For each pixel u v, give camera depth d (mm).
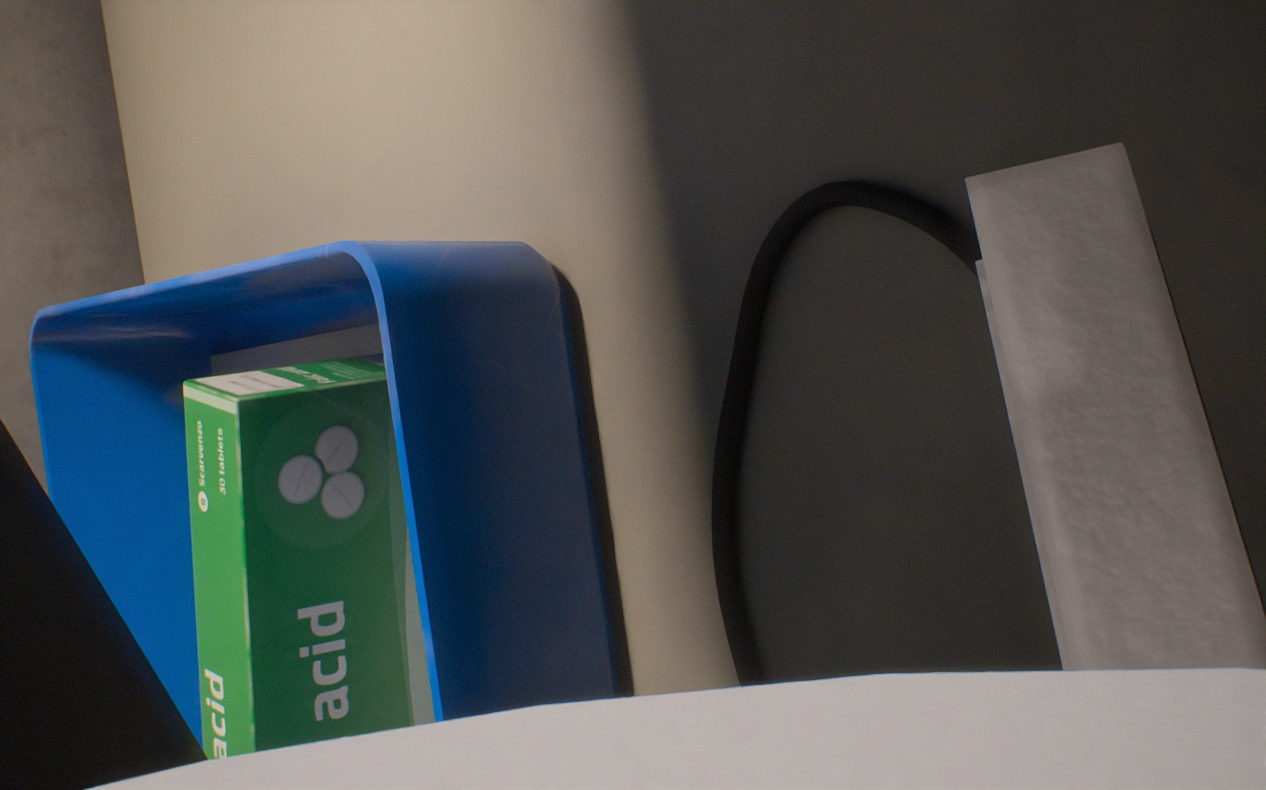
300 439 496
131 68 639
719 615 460
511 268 476
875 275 412
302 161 570
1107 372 57
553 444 477
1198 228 353
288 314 576
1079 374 58
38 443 642
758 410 442
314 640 505
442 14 512
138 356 610
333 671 509
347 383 501
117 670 73
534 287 477
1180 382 57
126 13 637
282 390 494
